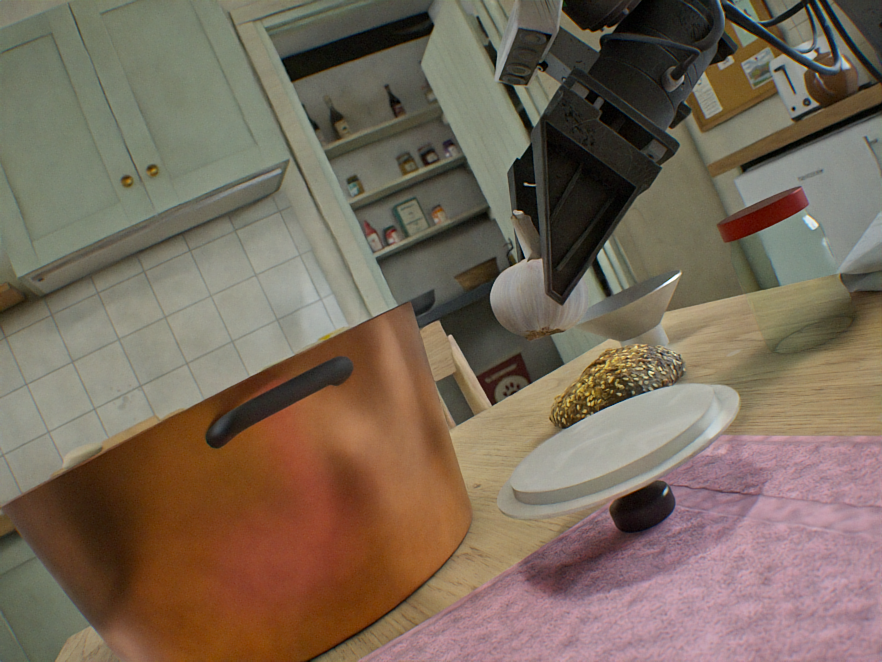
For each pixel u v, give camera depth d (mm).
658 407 354
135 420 2097
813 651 198
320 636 383
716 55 448
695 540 307
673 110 430
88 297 2086
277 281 2279
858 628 196
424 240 4084
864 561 226
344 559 386
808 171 1767
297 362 371
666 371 569
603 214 404
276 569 372
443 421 490
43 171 1805
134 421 2095
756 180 1939
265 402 329
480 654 301
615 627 271
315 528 376
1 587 1441
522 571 366
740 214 514
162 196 1898
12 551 1453
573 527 390
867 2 634
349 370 356
